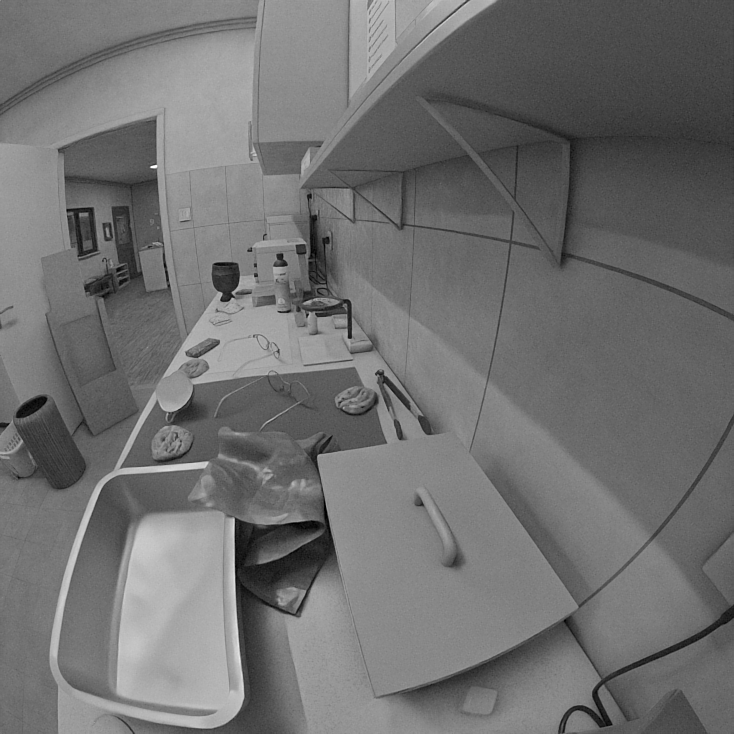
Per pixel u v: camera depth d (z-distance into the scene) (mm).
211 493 280
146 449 439
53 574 726
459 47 86
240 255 2002
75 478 1248
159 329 3448
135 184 6587
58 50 617
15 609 450
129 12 673
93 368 1757
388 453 345
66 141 1198
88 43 752
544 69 87
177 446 437
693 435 121
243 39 1292
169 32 1060
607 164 156
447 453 343
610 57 56
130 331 3419
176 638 193
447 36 80
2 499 932
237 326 963
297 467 355
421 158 367
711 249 98
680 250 120
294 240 1523
